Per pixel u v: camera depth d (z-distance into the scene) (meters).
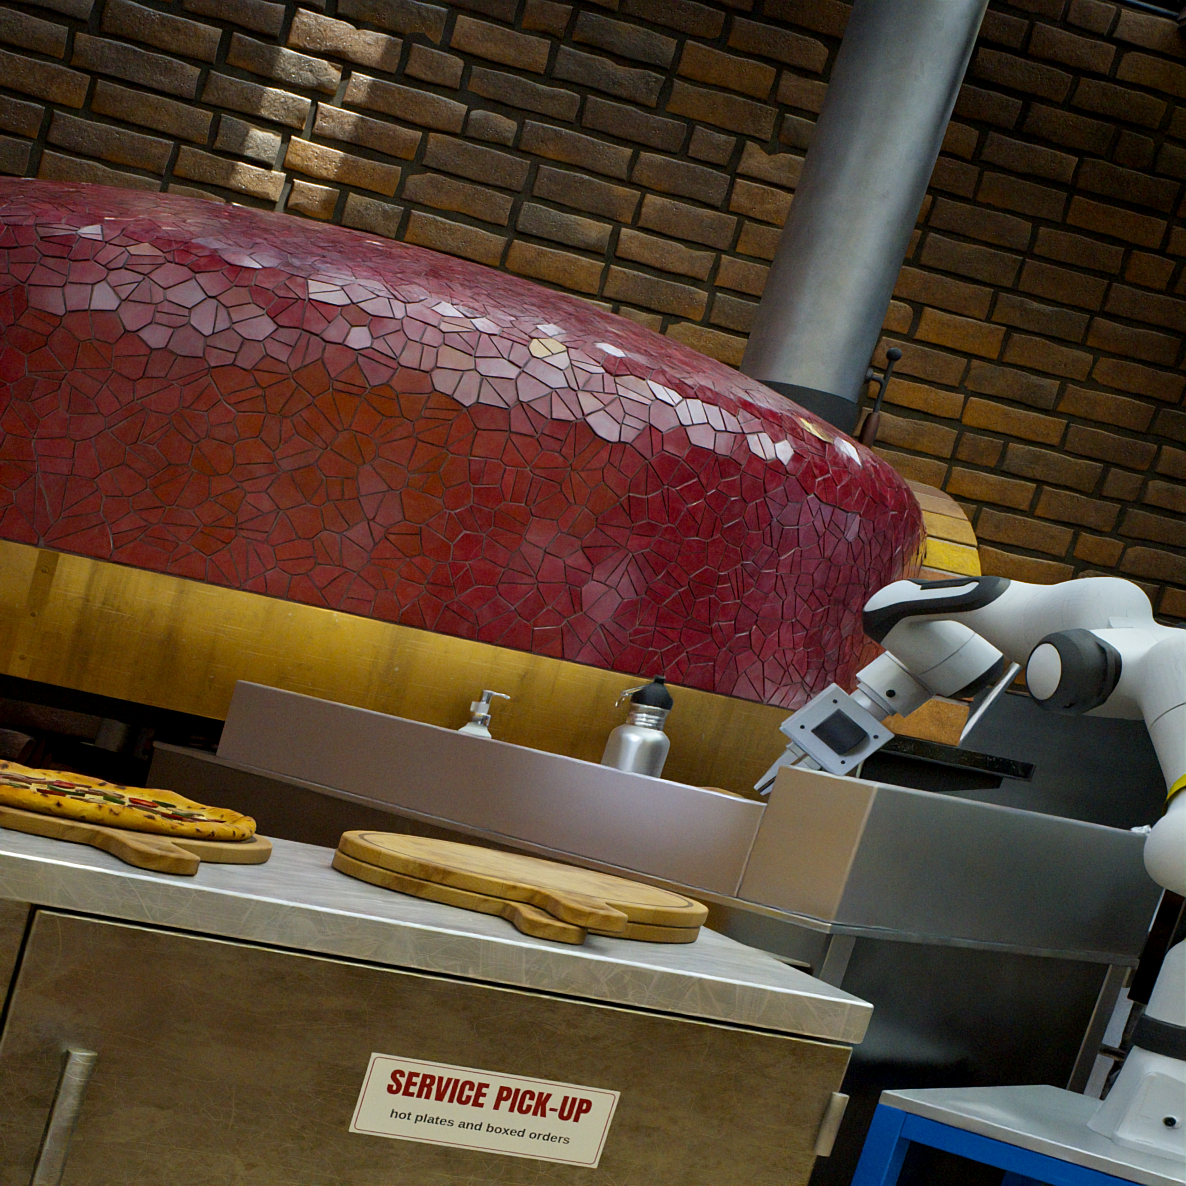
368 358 2.899
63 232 2.937
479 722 2.980
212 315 2.878
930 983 2.434
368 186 5.145
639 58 5.222
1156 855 2.188
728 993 1.831
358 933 1.746
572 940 1.833
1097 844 2.561
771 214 5.370
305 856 2.109
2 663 2.944
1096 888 2.589
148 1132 1.751
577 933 1.833
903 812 2.291
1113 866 2.599
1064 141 5.500
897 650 2.794
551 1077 1.819
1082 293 5.596
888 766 3.751
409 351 2.912
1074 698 2.396
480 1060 1.802
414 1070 1.790
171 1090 1.747
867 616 2.788
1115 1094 2.273
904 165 3.942
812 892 2.286
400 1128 1.798
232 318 2.878
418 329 2.927
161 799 2.087
